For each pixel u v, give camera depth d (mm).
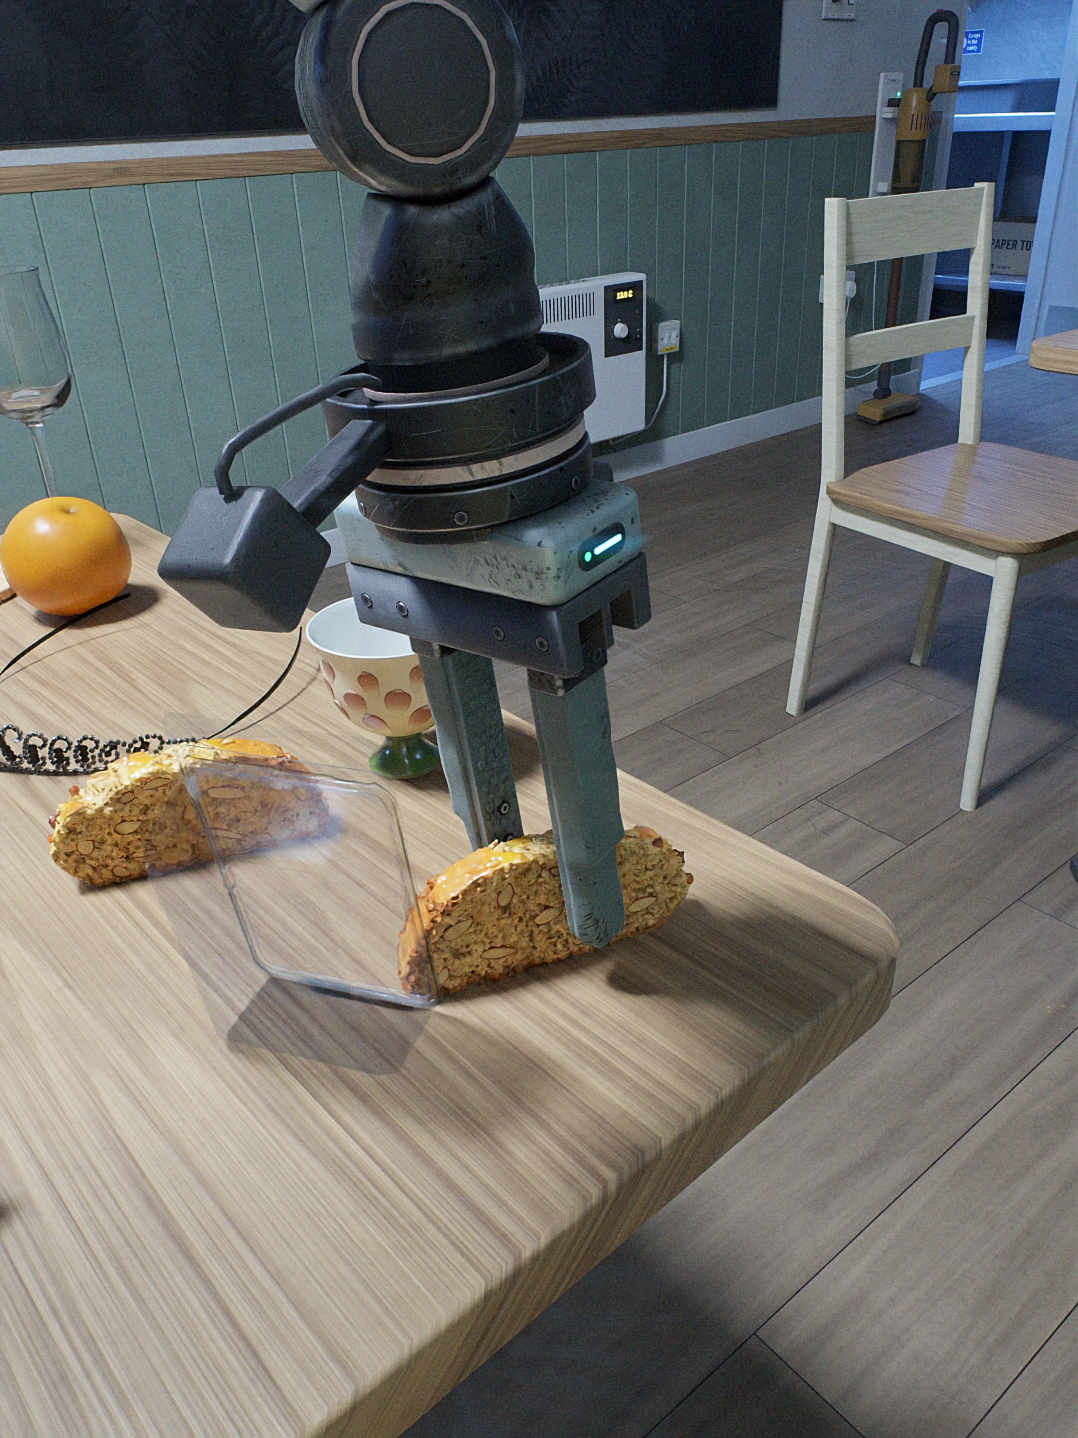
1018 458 1888
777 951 378
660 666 2272
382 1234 289
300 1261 283
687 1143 317
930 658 2258
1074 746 1937
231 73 2272
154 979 378
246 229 2412
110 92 2146
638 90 2923
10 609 676
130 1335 267
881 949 377
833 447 1790
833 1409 975
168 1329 268
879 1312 1051
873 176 3617
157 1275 281
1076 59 4239
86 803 410
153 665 598
